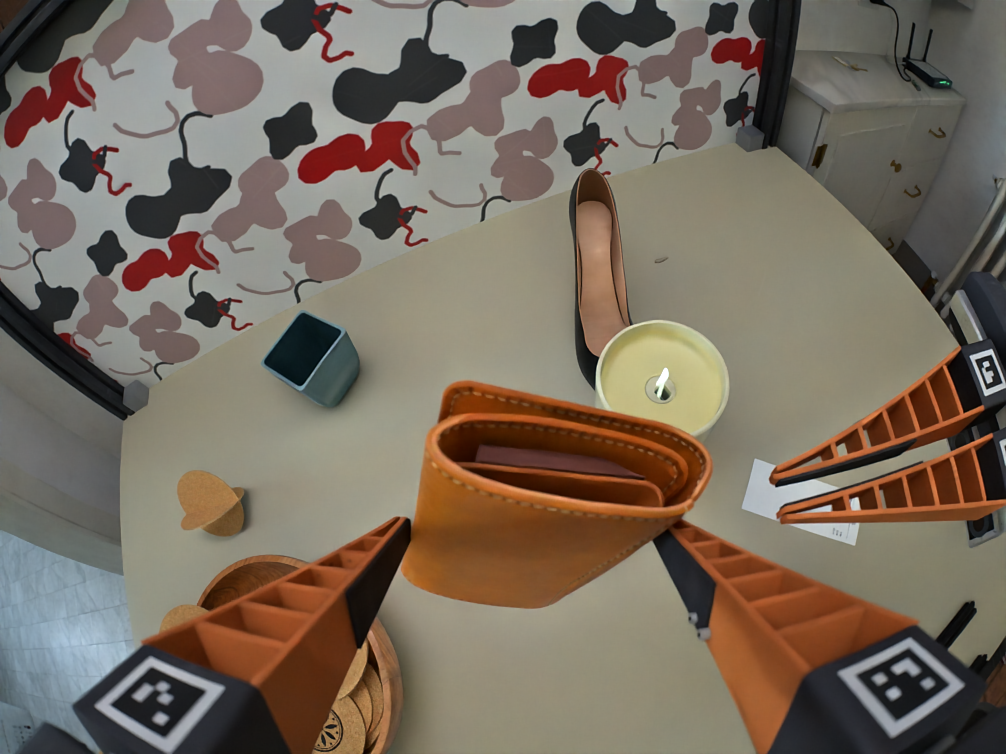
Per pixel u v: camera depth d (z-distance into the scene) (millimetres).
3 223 271
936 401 108
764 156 664
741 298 529
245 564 379
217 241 503
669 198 635
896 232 1098
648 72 530
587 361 486
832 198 595
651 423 107
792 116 665
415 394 536
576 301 497
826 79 587
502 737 335
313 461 513
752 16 467
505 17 412
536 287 586
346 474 498
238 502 461
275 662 52
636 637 367
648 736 313
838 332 480
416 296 612
